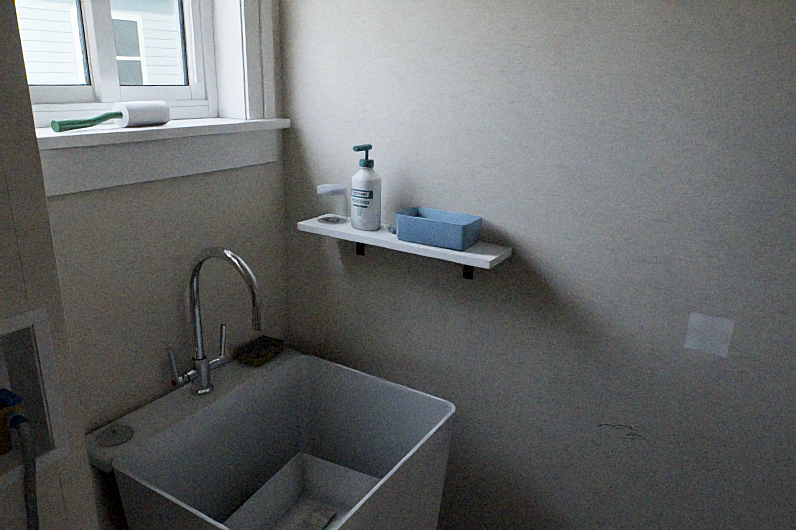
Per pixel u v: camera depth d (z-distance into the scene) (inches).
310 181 60.08
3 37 29.67
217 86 56.44
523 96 46.60
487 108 48.38
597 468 51.49
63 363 35.67
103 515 50.53
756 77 38.40
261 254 61.05
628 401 48.48
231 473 54.90
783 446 43.21
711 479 46.56
